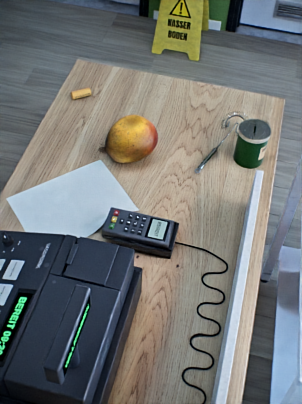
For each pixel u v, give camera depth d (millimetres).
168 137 1611
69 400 936
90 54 3405
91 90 1735
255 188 1306
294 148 2939
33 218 1399
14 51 3395
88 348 980
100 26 3608
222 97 1739
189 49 3371
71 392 928
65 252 1110
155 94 1735
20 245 1145
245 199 1469
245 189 1492
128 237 1324
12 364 955
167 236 1325
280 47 3538
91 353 974
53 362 819
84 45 3464
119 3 3799
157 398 1116
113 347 1071
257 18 3633
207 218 1422
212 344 1197
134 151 1470
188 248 1359
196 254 1348
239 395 1127
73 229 1382
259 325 2257
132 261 1128
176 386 1134
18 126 2963
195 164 1545
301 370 1265
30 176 1491
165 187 1485
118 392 1121
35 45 3444
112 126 1497
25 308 1028
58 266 1088
